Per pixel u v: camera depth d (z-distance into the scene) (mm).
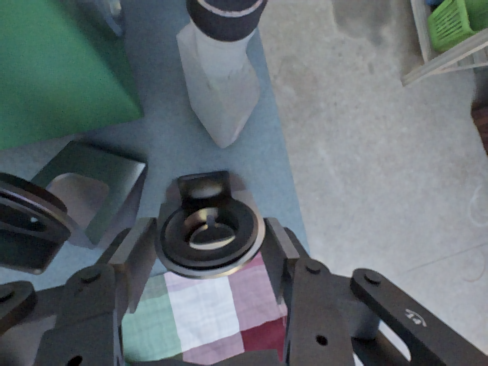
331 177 1117
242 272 185
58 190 161
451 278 1226
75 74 106
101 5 97
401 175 1187
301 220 198
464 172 1259
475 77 1290
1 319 51
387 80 1188
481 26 1117
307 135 1101
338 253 1113
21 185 88
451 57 957
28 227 106
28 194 81
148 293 172
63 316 52
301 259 80
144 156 176
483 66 1241
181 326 176
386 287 69
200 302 179
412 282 1182
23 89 105
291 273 80
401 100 1199
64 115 135
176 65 182
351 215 1131
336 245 1112
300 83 1101
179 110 181
